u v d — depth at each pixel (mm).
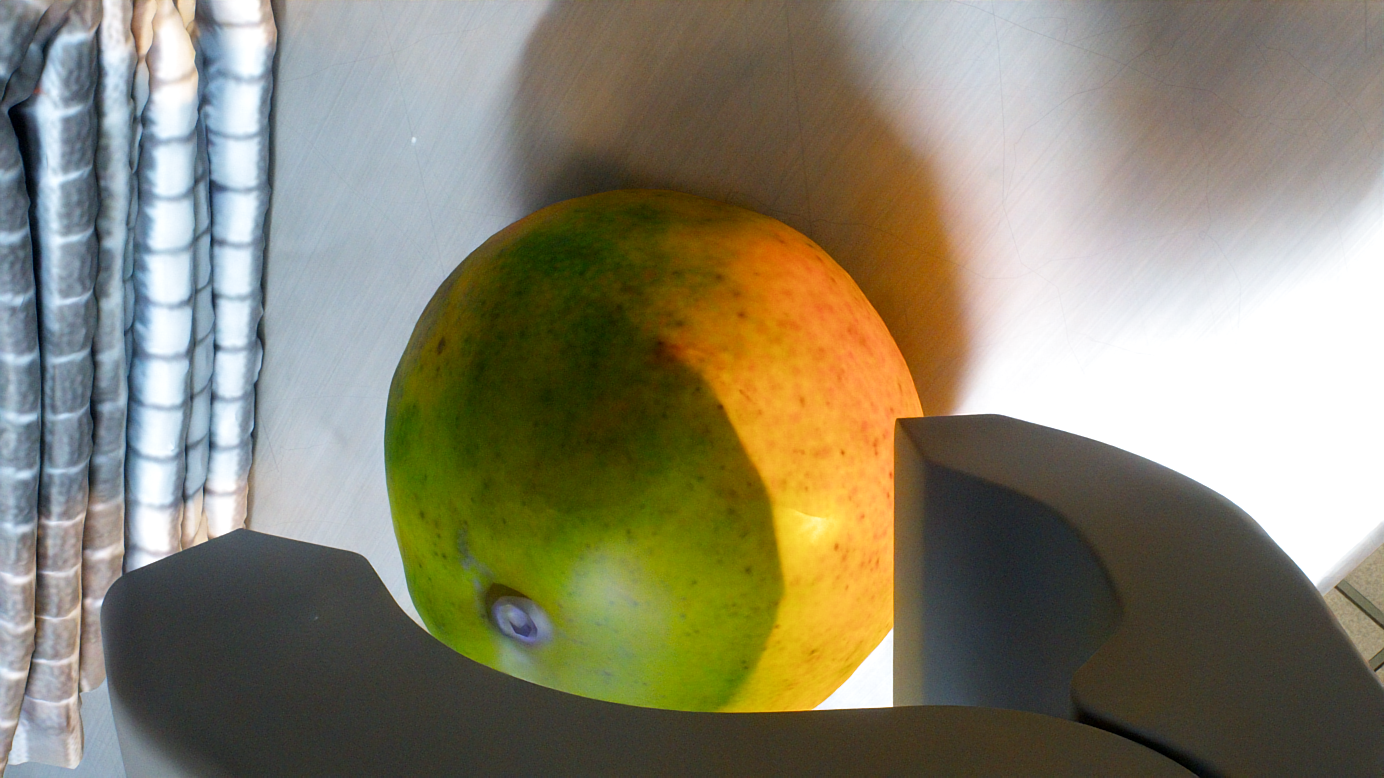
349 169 312
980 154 264
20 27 242
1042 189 262
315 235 321
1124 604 148
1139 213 257
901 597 214
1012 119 259
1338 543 267
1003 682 181
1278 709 132
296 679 144
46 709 330
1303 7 234
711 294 243
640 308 242
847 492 242
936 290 277
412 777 129
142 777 145
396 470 259
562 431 239
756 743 132
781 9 266
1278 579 150
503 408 242
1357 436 259
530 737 134
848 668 260
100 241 282
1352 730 129
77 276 278
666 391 237
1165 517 164
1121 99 251
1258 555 155
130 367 316
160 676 149
